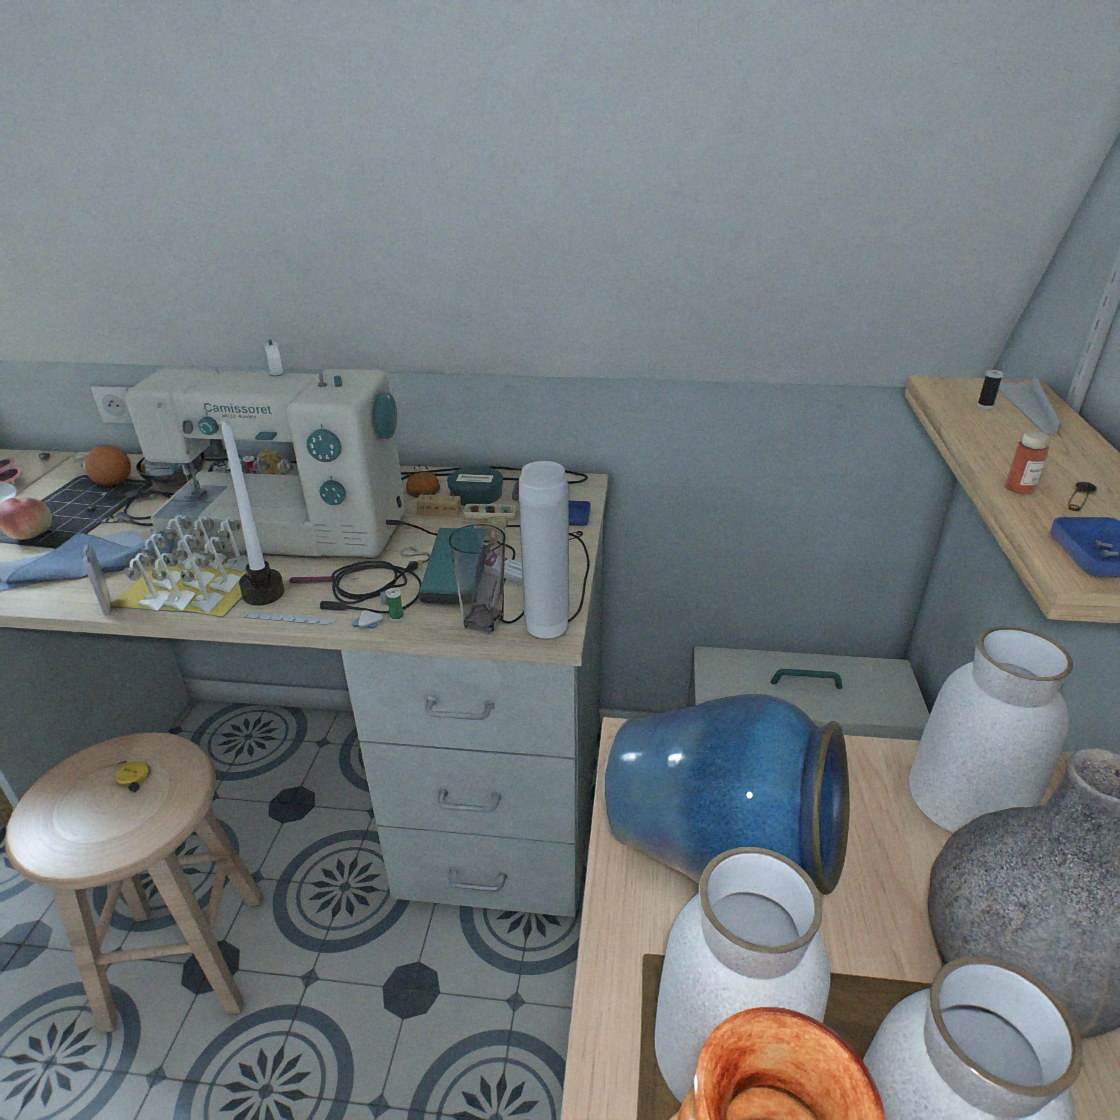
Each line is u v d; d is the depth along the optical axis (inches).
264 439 51.89
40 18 44.28
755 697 26.08
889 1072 17.78
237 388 52.40
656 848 25.82
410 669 50.50
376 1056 56.63
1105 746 41.64
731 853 20.09
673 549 70.66
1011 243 49.68
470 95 45.42
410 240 54.03
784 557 69.76
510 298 57.29
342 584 53.54
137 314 62.34
